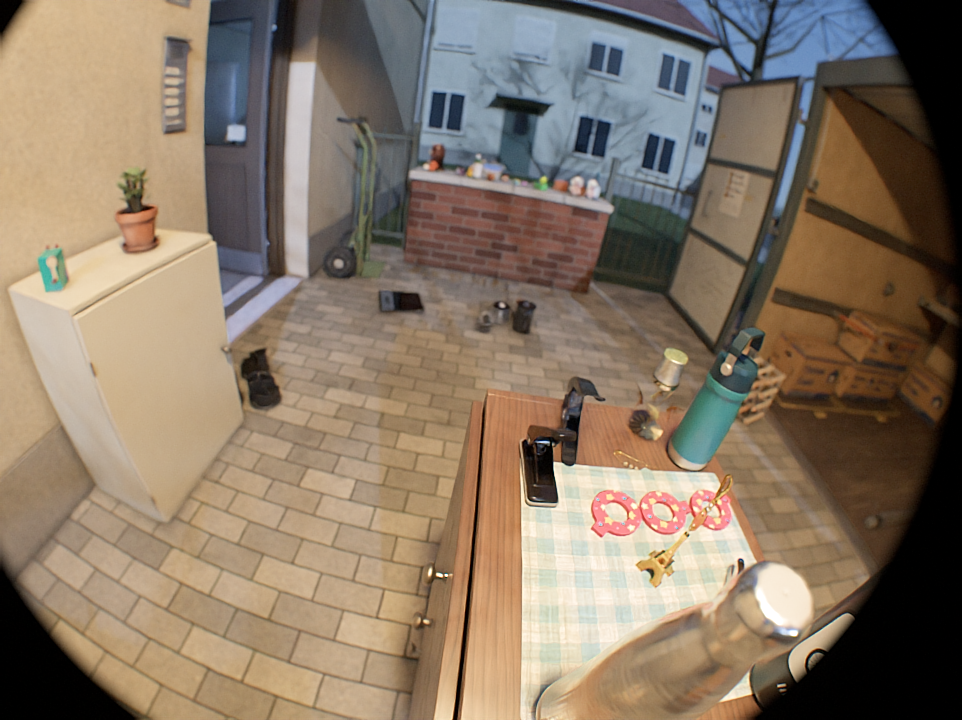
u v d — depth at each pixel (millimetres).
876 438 1685
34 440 761
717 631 105
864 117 1597
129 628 645
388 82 3872
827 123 1680
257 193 2514
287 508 1173
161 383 968
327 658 750
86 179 885
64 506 843
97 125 869
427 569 440
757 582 102
